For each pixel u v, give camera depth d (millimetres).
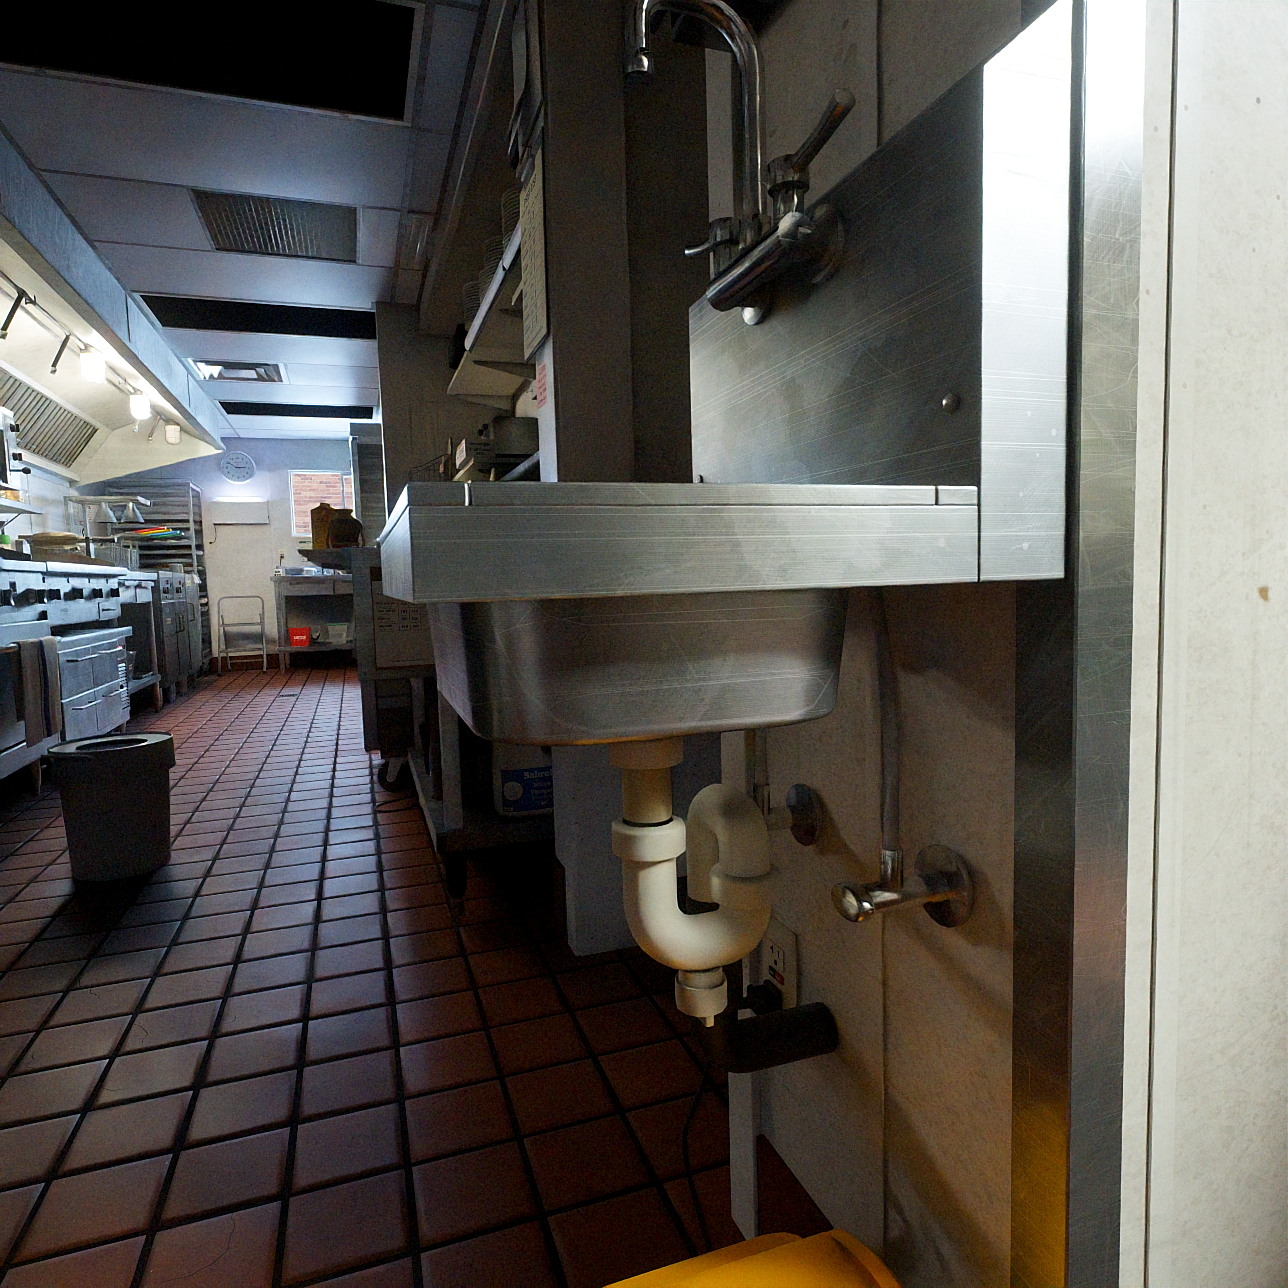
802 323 629
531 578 382
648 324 1755
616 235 1628
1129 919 520
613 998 1536
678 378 1786
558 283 1597
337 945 1801
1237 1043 562
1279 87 512
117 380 5246
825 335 600
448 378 4364
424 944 1791
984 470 463
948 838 606
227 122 2551
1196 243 496
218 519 7752
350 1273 940
